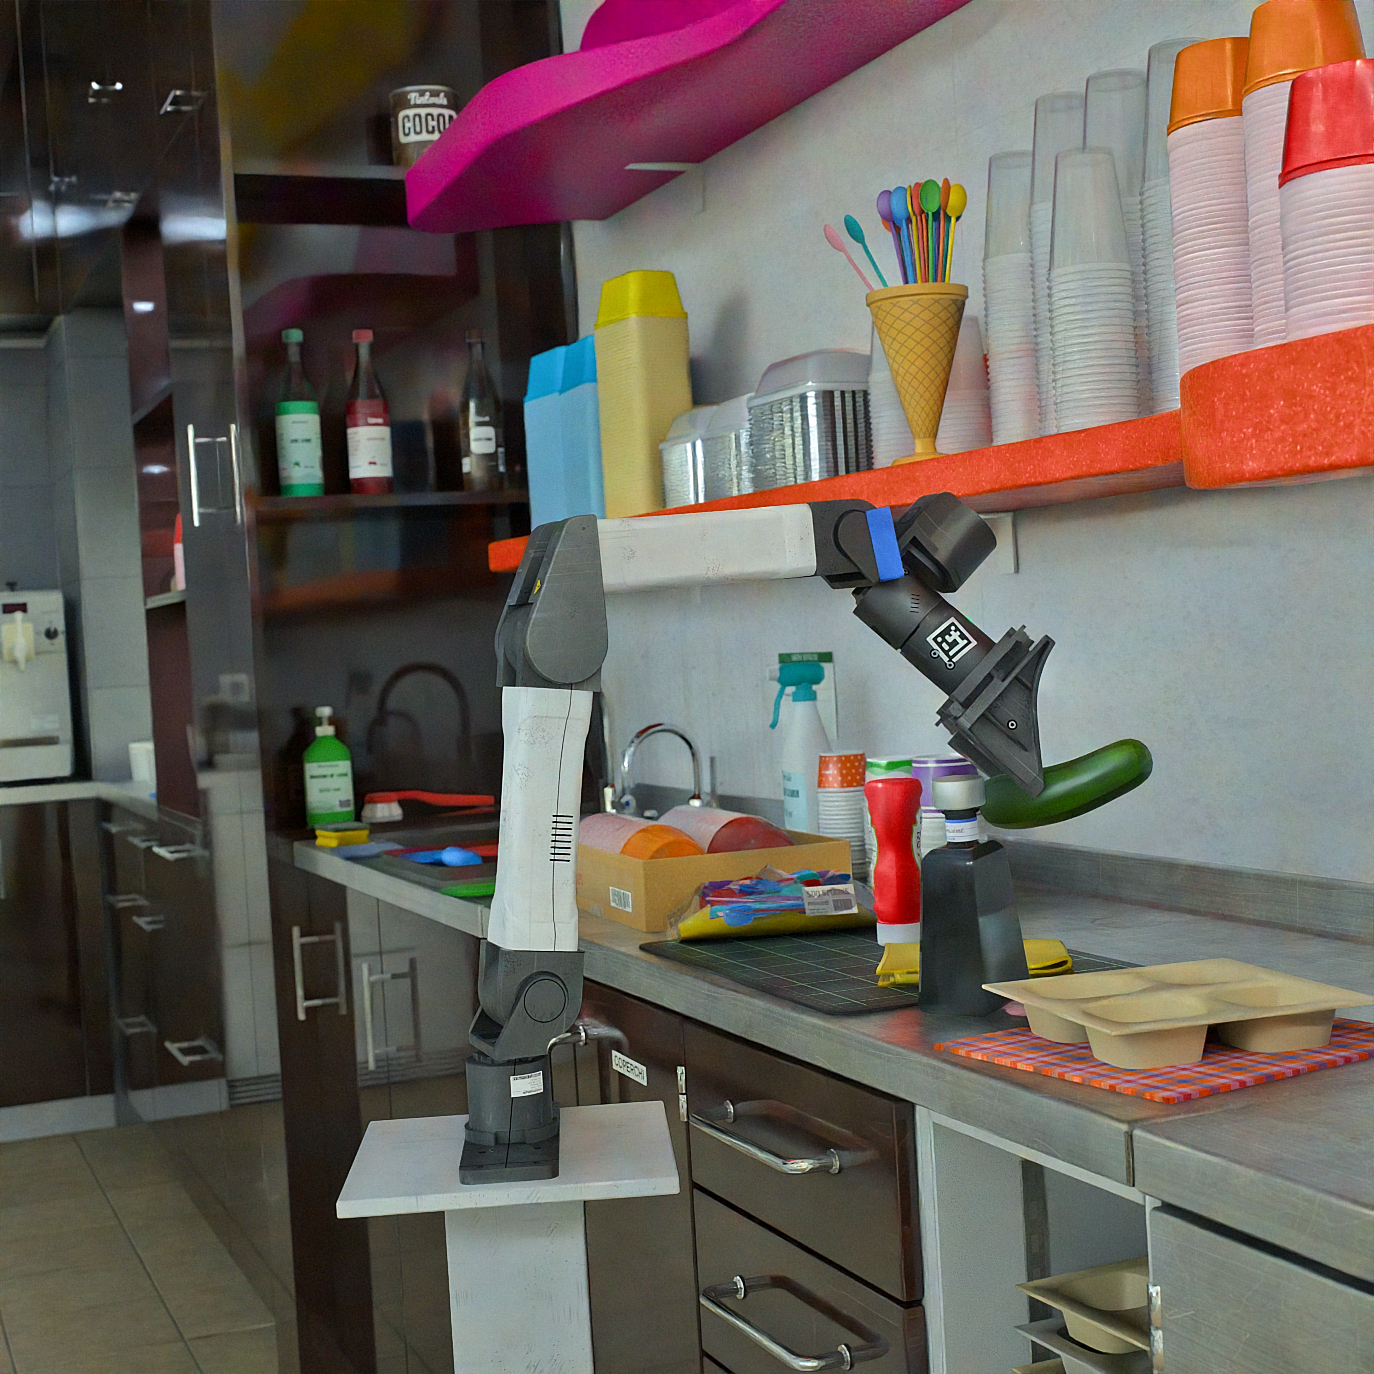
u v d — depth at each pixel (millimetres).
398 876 2751
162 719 4445
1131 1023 1315
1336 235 1265
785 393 2383
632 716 3437
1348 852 1827
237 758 3526
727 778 3088
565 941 1503
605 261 3415
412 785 3635
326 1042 3316
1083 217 2139
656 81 2528
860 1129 1530
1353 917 1793
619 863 2160
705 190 3021
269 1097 3457
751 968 1814
